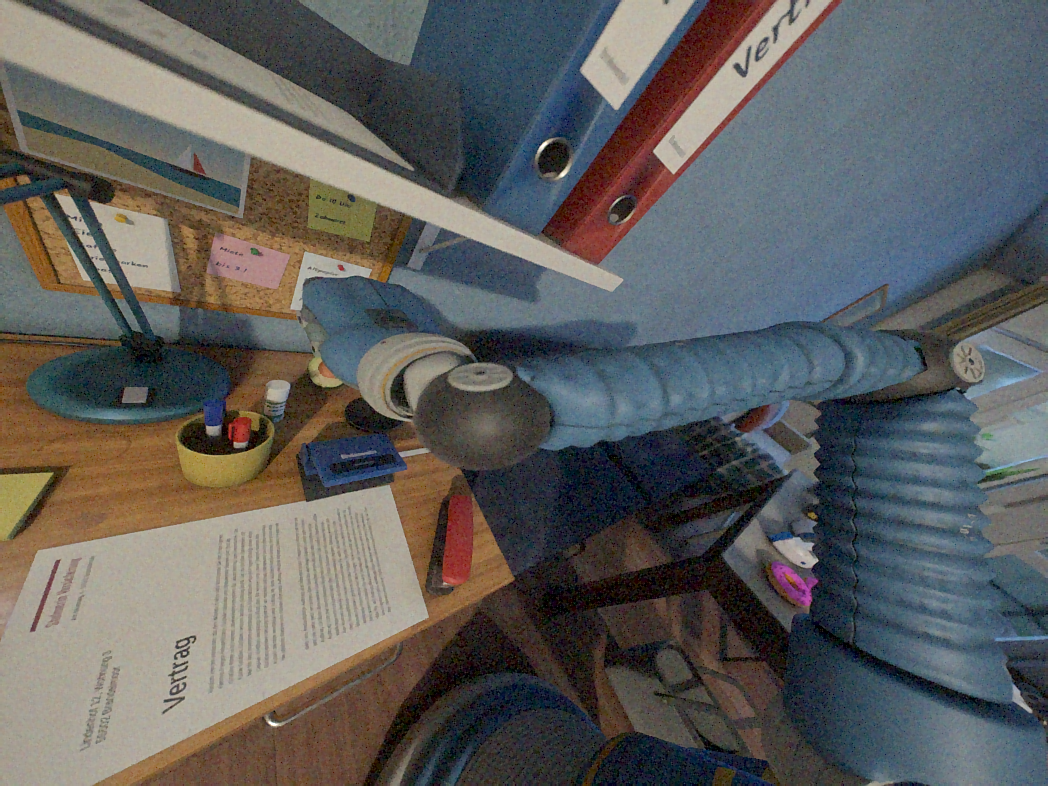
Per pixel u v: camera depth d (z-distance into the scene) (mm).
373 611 347
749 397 216
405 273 546
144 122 293
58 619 251
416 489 487
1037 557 2245
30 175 230
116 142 297
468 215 198
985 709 208
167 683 252
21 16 93
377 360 202
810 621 295
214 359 500
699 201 661
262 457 369
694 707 808
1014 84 715
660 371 195
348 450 418
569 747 576
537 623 1047
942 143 808
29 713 217
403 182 168
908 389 280
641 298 913
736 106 222
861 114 621
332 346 230
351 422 520
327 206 407
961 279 2449
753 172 648
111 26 109
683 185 608
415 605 369
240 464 344
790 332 247
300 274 470
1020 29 587
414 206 181
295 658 294
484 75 220
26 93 257
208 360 471
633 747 455
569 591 1036
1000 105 762
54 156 290
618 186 243
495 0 212
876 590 249
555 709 713
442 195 185
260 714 261
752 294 1190
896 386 284
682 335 1284
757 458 1794
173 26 182
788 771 248
